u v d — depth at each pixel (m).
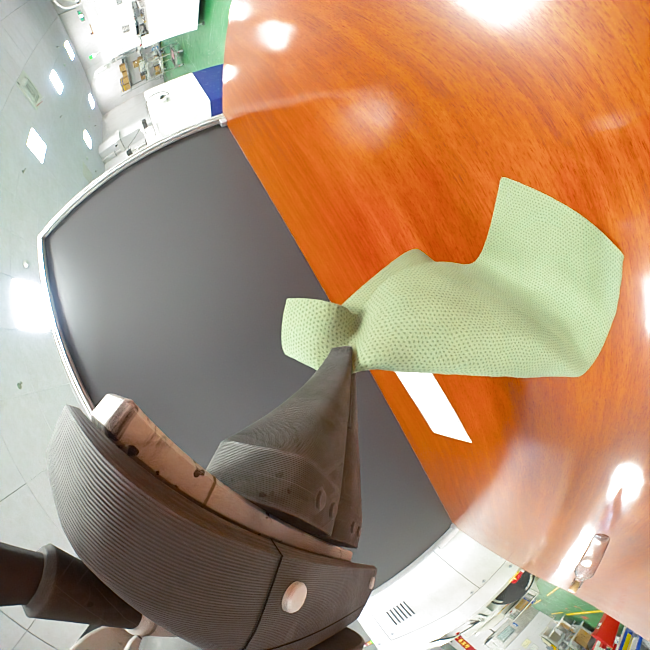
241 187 0.482
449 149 0.140
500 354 0.104
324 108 0.211
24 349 0.789
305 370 0.515
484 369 0.106
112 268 0.372
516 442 0.227
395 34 0.089
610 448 0.085
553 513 0.172
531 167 0.096
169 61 2.862
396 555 0.583
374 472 0.563
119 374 0.370
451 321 0.110
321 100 0.205
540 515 0.204
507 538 0.332
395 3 0.057
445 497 0.590
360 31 0.103
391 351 0.106
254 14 0.130
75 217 0.320
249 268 0.484
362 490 0.548
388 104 0.152
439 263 0.147
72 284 0.326
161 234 0.416
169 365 0.414
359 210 0.280
